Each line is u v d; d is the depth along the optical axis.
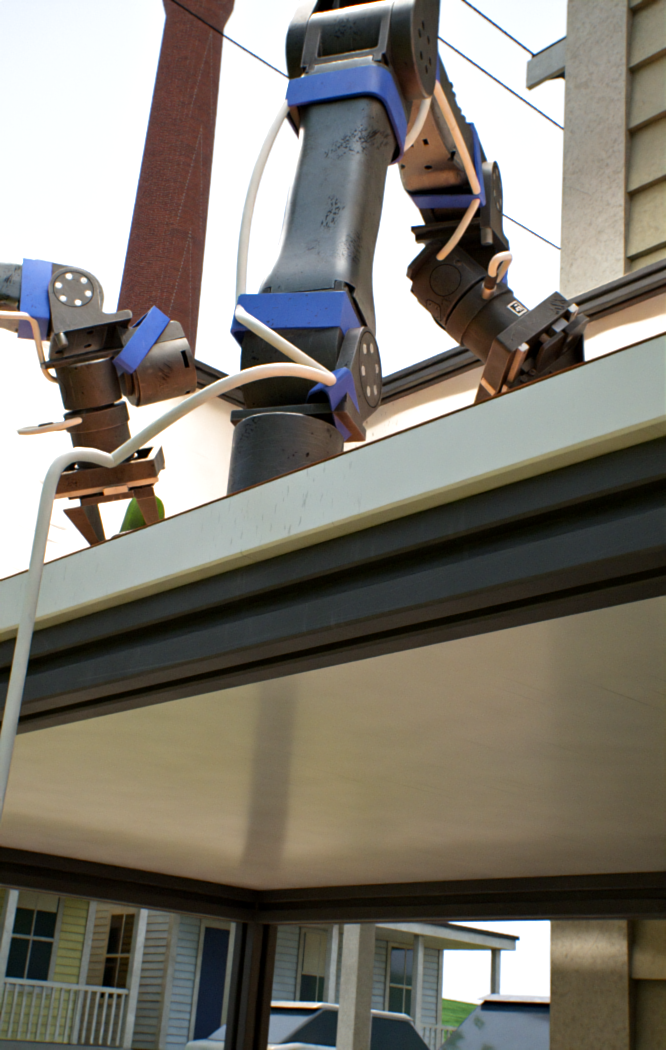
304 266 0.788
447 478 0.547
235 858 1.625
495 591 0.527
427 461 0.559
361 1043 6.378
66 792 1.280
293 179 0.839
